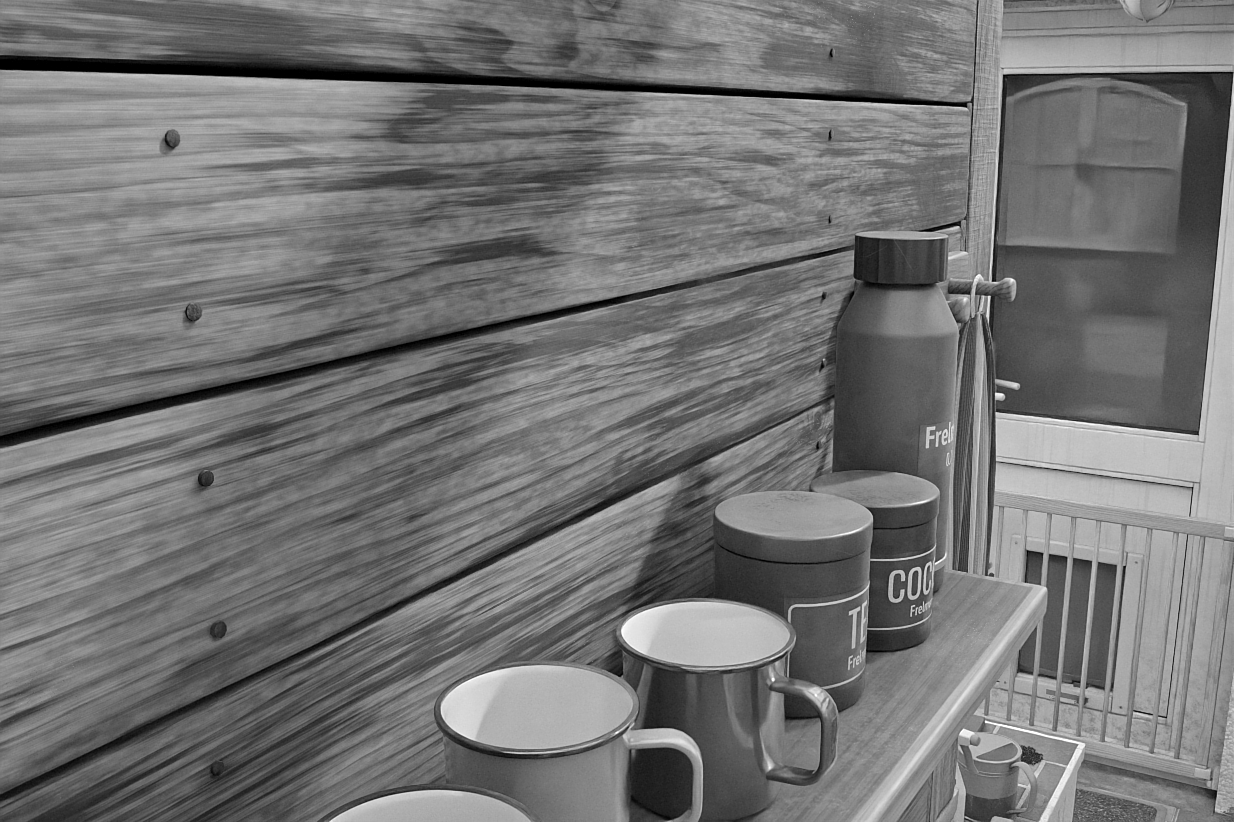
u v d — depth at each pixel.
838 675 0.680
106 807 0.436
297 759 0.517
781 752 0.594
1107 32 3.124
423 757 0.591
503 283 0.601
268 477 0.486
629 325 0.710
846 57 0.938
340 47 0.490
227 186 0.450
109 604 0.428
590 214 0.660
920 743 0.653
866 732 0.665
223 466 0.466
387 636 0.558
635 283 0.708
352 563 0.533
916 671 0.740
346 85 0.497
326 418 0.510
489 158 0.580
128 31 0.407
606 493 0.709
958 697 0.705
